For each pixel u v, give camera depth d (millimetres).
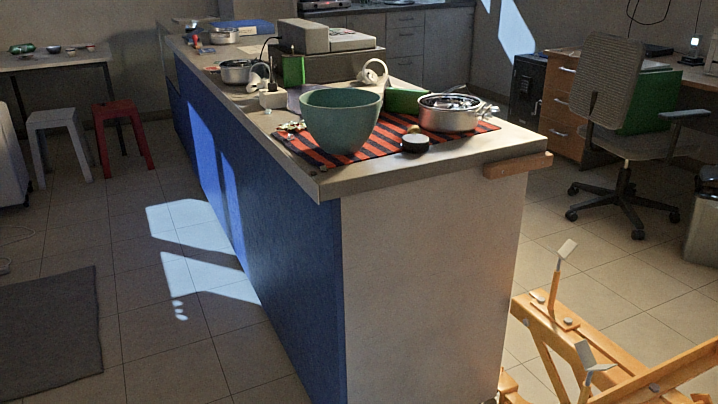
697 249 2392
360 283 1174
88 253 2621
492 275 1365
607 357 1289
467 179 1192
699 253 2393
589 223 2800
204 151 2651
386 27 4719
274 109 1510
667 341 1951
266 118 1429
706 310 2110
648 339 1963
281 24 1890
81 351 1953
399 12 4717
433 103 1362
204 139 2561
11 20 3952
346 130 1083
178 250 2631
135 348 1978
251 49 2457
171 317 2145
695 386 1746
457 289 1326
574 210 2795
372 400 1353
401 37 4825
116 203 3146
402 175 1093
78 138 3327
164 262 2531
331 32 1911
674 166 3497
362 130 1100
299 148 1195
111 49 4333
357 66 1808
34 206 3131
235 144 1856
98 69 4349
